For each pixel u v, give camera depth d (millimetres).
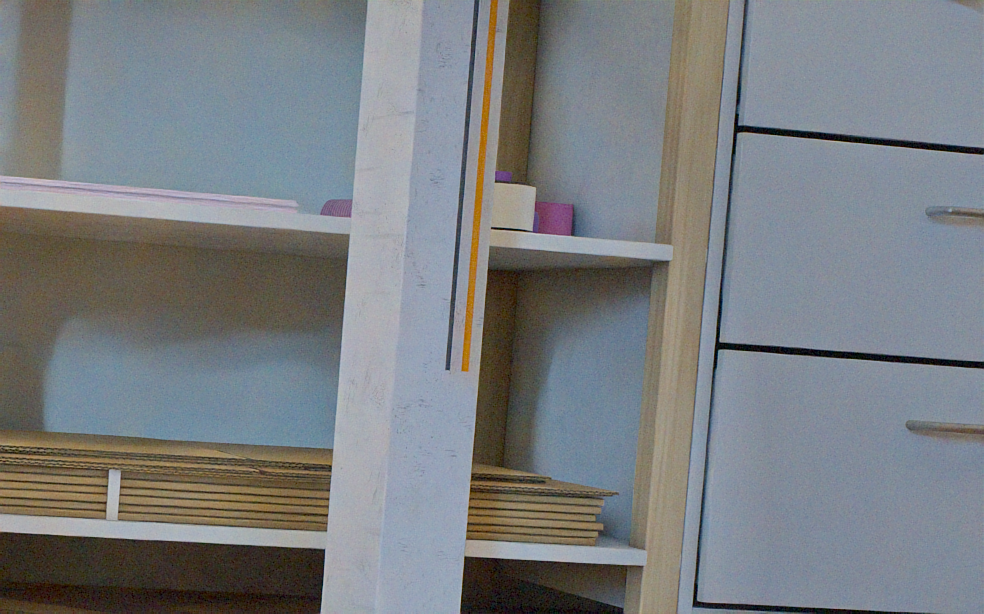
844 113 2689
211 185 3178
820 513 2720
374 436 2359
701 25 2663
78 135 3136
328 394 3233
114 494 2580
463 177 2286
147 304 3173
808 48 2674
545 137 3152
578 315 3019
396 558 2352
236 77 3174
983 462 2758
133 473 2587
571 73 3081
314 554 3247
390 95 2355
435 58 2321
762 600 2714
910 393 2732
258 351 3209
